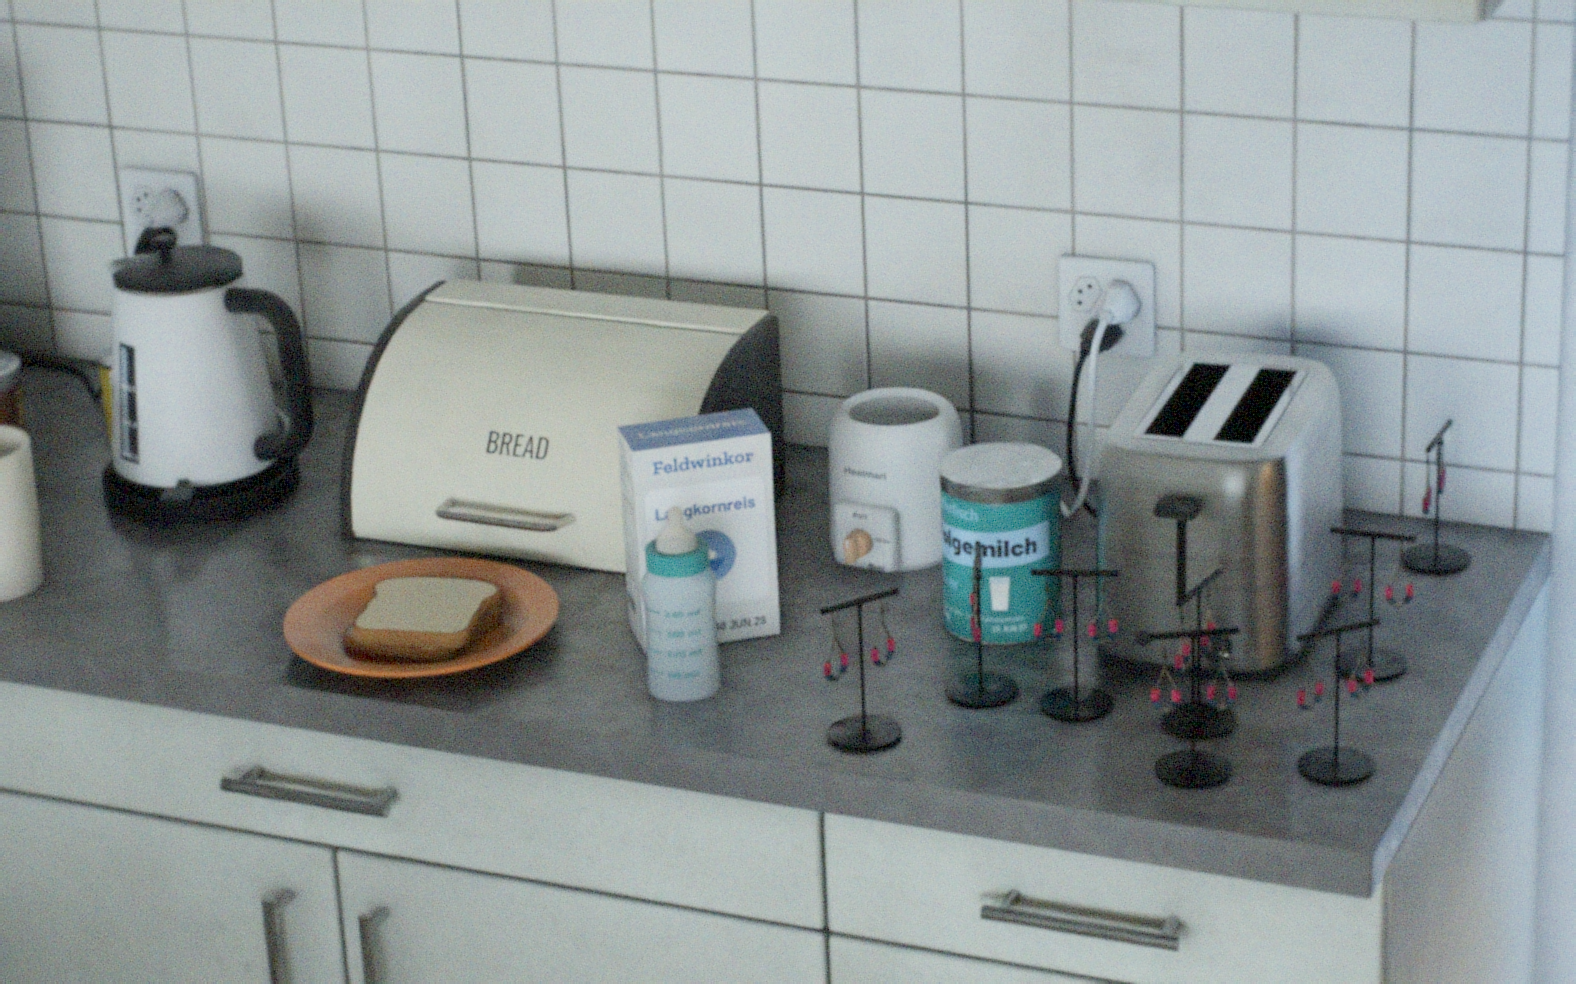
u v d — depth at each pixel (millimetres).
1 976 3241
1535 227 3008
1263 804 2669
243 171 3506
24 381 3622
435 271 3461
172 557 3189
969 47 3151
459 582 3035
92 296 3636
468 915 2998
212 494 3261
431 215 3438
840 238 3272
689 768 2802
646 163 3323
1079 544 3128
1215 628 2678
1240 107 3072
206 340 3222
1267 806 2666
